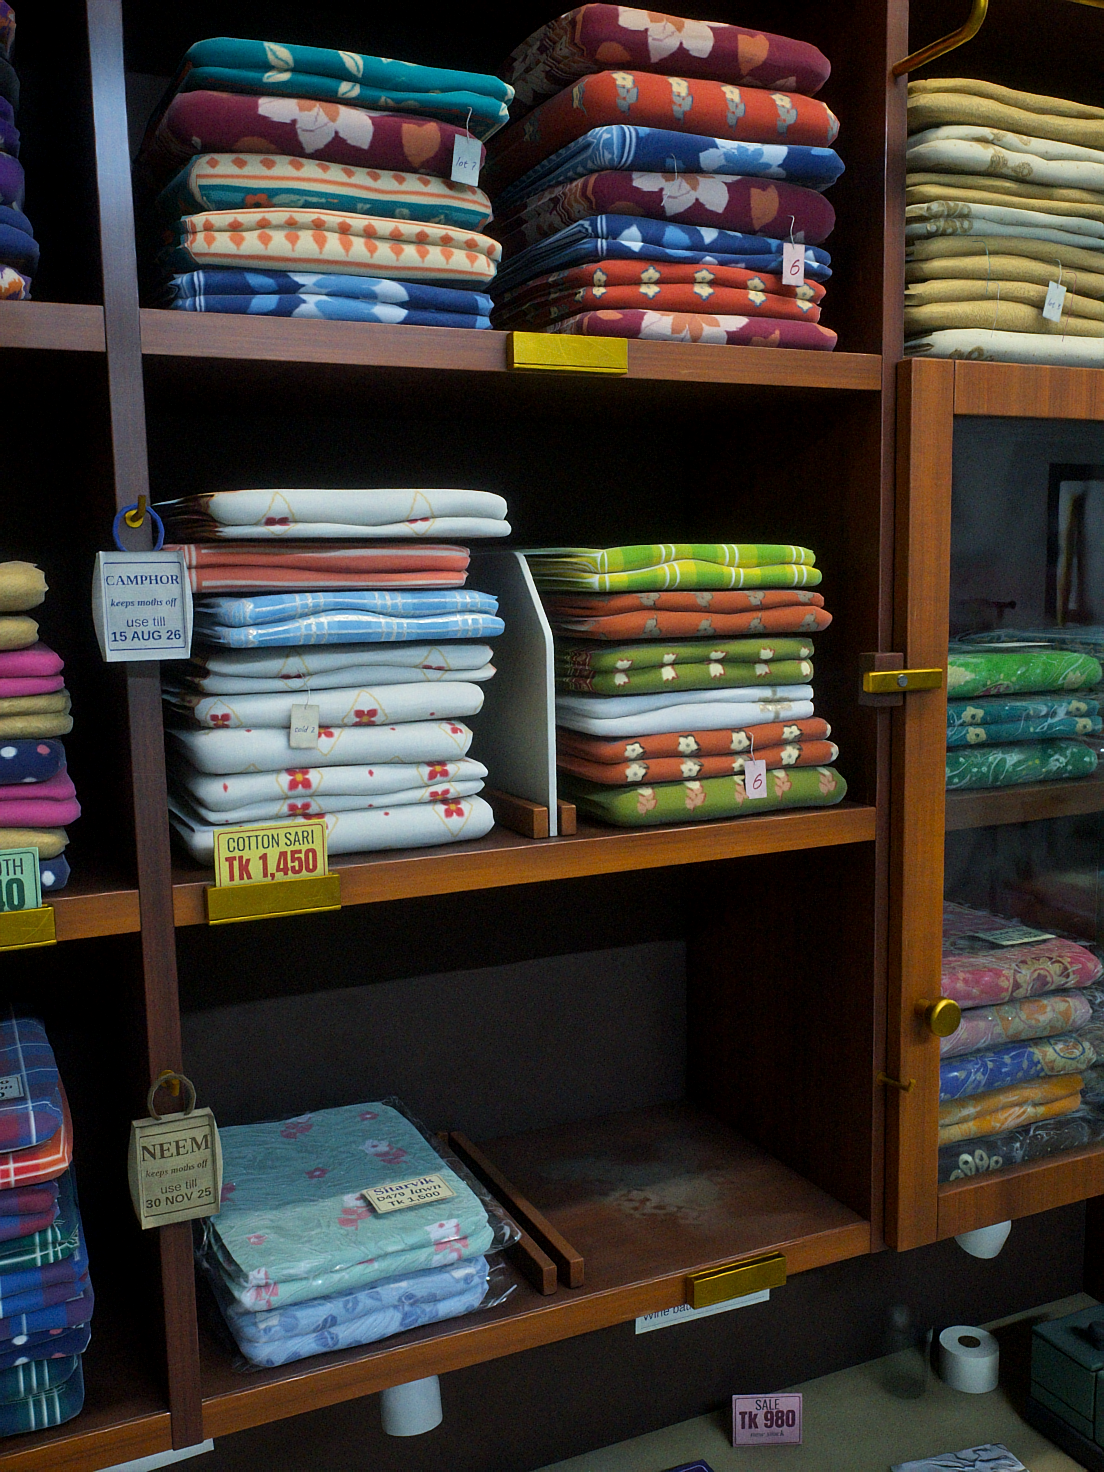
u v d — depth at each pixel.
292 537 0.830
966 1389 1.412
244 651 0.855
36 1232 0.817
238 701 0.843
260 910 0.819
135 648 0.757
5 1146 0.795
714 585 0.966
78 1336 0.832
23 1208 0.809
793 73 0.943
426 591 0.883
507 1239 1.026
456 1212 0.955
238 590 0.840
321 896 0.835
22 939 0.762
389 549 0.869
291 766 0.856
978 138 1.017
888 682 0.978
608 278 0.902
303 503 0.816
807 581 1.000
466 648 0.908
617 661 0.932
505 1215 1.046
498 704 1.002
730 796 0.973
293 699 0.855
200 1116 0.807
